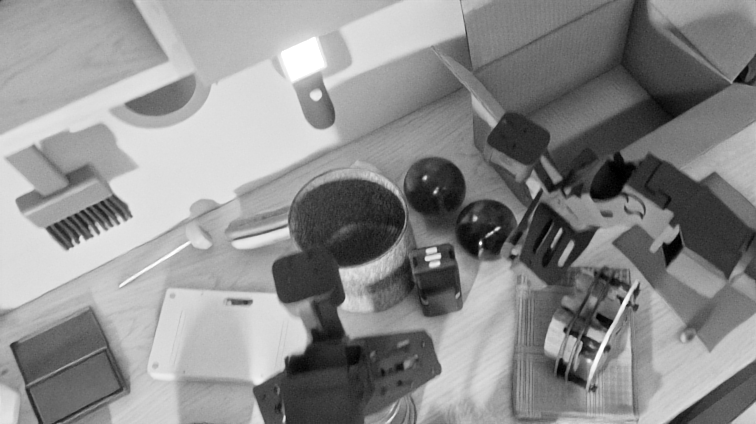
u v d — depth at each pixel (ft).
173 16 1.461
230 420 2.997
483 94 2.894
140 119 2.386
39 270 3.014
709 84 3.369
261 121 3.106
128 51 1.615
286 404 1.520
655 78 3.699
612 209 1.949
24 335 3.053
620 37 3.660
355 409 1.561
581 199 1.984
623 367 3.192
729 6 3.173
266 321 3.093
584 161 2.280
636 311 3.230
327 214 3.181
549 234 2.164
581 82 3.775
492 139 1.994
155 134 2.816
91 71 1.586
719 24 3.215
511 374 3.182
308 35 1.714
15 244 2.826
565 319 2.875
